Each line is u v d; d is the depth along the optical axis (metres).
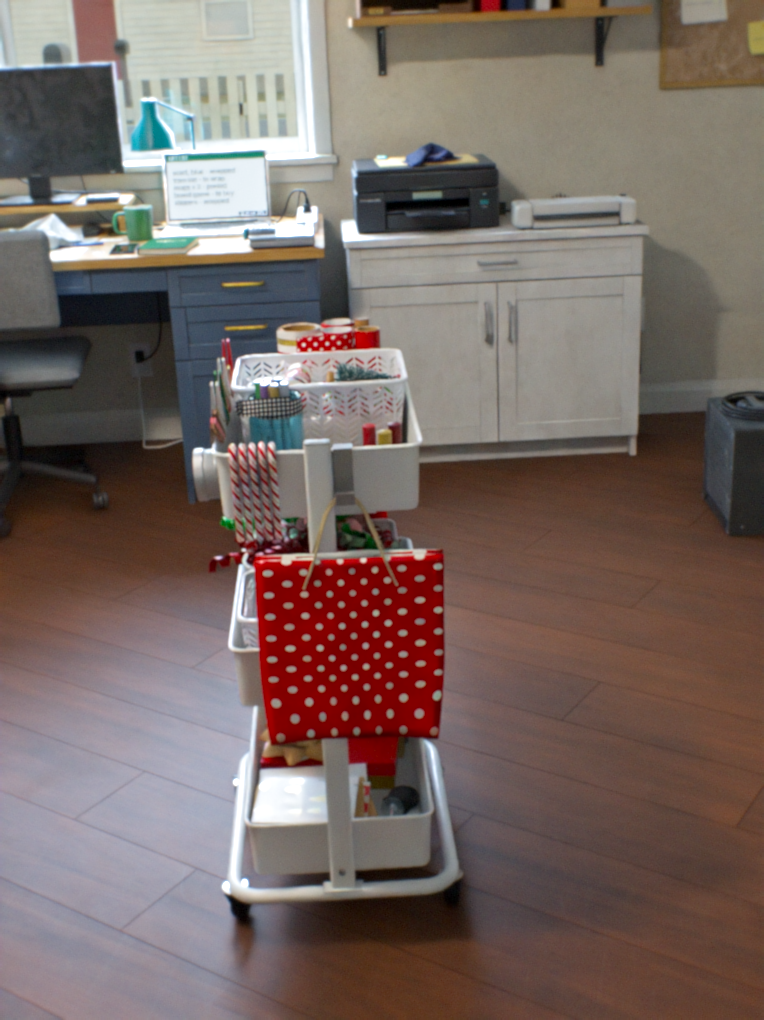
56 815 2.352
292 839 1.955
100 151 4.009
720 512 3.541
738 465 3.397
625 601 3.112
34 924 2.065
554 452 4.170
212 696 2.750
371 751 2.199
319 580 1.760
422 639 1.802
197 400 3.762
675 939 1.969
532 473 4.017
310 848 1.962
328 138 4.200
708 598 3.108
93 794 2.413
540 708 2.645
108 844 2.261
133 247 3.693
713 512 3.617
